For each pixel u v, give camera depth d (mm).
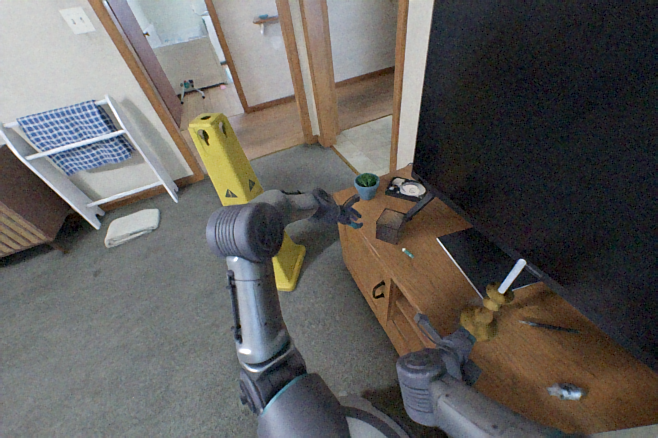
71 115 1631
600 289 492
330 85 2263
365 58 3533
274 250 362
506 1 459
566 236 514
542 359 562
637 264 425
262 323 353
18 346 1381
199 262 1637
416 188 1001
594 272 490
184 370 1181
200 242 1766
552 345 579
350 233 1063
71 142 1712
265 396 354
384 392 1021
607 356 551
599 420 483
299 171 2231
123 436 1031
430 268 758
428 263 771
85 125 1692
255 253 328
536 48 443
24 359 1323
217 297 1435
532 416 499
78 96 1674
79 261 1789
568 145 453
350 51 3398
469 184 700
